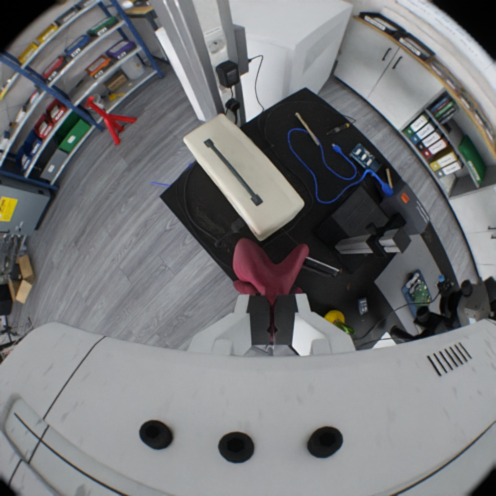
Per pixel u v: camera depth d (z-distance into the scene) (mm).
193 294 1360
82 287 1446
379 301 554
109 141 1380
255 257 169
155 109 1335
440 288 365
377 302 555
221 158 404
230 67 290
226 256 586
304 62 510
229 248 585
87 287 1440
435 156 1052
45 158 1250
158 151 1345
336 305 566
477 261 1036
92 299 1440
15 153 868
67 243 1449
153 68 1222
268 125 560
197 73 309
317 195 559
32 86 500
